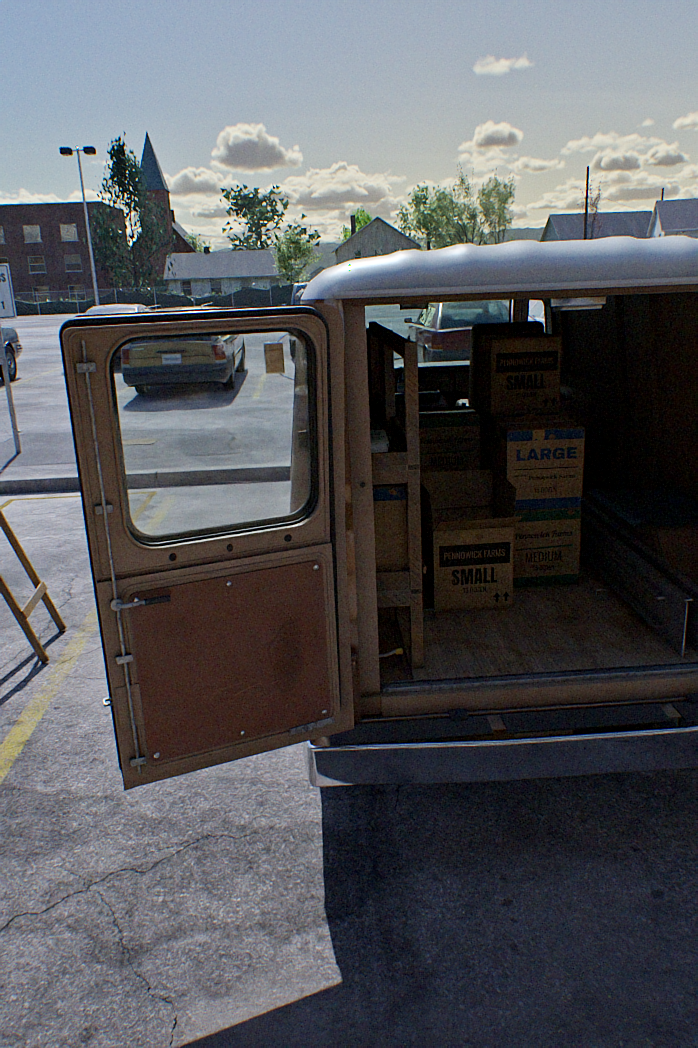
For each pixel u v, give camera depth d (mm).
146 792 2988
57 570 5438
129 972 2201
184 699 2143
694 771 2980
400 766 2450
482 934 2280
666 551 3193
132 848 2691
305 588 2207
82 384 1818
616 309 4168
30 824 2834
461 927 2307
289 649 2234
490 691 2580
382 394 5361
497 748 2431
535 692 2592
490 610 3166
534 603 3216
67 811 2897
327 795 2928
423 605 3241
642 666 2680
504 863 2552
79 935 2335
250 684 2212
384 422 3276
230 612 2134
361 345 2322
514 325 5244
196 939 2303
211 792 2973
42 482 7614
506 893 2428
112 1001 2113
